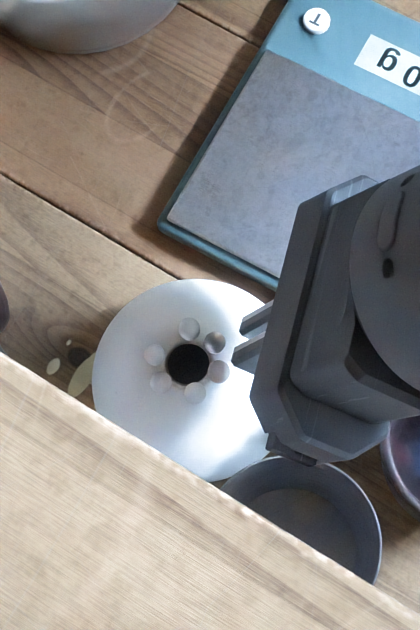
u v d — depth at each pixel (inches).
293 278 18.82
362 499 21.21
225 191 26.08
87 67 28.11
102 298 26.72
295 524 25.16
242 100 26.57
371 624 8.75
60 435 9.25
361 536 23.55
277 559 8.91
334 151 26.13
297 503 25.26
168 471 9.13
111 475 9.15
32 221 27.28
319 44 26.98
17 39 28.42
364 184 19.30
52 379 26.36
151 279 26.75
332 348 17.04
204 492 9.07
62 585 8.98
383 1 27.99
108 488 9.13
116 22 27.41
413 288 14.94
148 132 27.60
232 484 21.58
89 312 26.67
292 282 18.79
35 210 27.34
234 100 26.80
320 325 17.63
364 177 19.36
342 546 24.98
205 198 26.08
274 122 26.39
